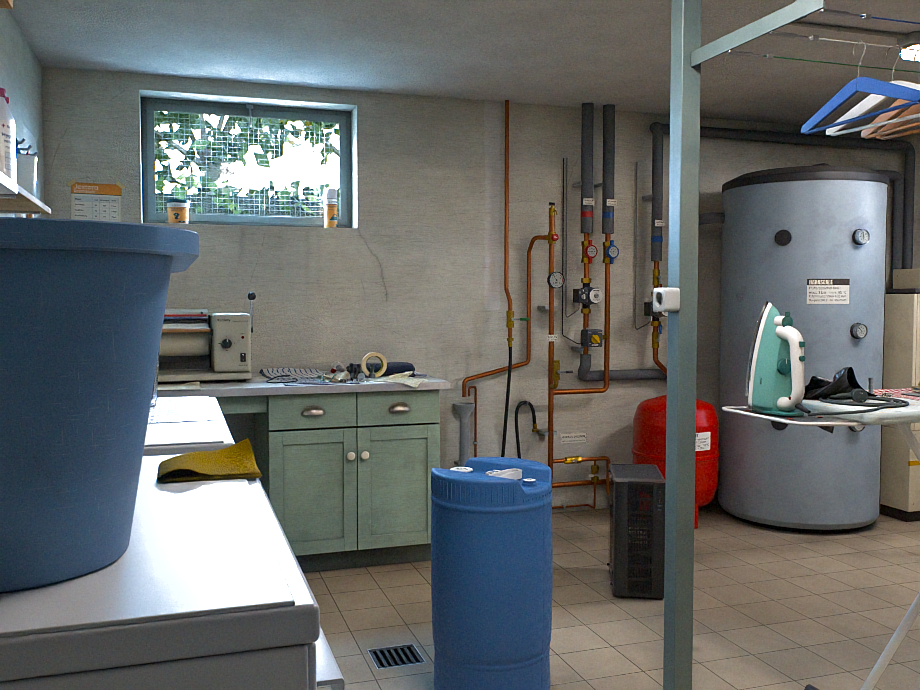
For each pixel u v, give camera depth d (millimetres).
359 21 3151
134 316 601
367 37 3344
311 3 2960
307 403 3522
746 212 4299
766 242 4212
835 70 3823
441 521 2408
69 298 560
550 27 3220
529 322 4490
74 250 555
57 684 523
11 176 2284
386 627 3012
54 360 564
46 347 559
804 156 5038
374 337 4281
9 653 514
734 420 4408
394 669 2670
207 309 4024
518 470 2517
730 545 4018
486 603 2343
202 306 4017
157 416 1459
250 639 558
